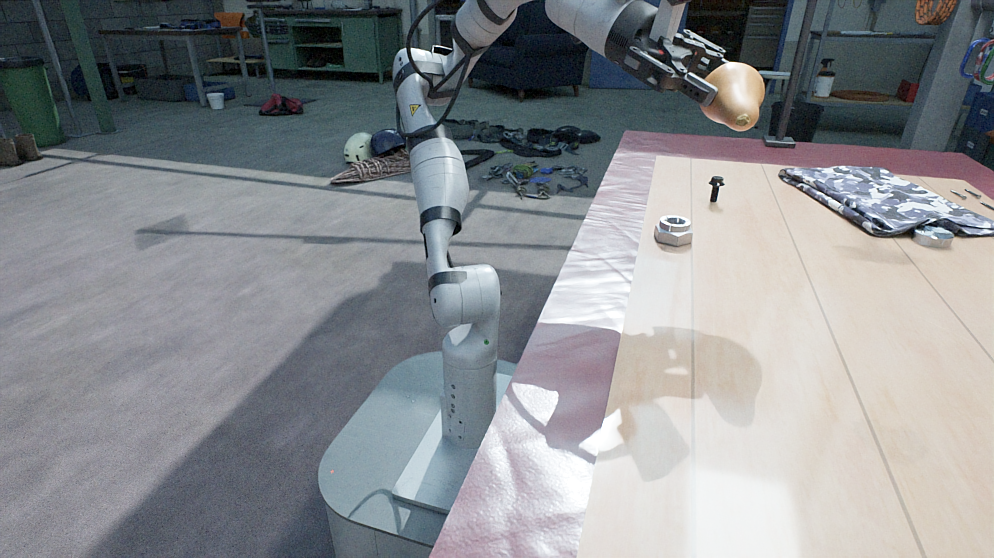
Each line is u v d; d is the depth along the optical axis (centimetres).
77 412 149.5
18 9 548.4
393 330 185.3
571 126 431.9
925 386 47.6
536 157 378.8
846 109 528.0
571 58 568.9
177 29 527.9
